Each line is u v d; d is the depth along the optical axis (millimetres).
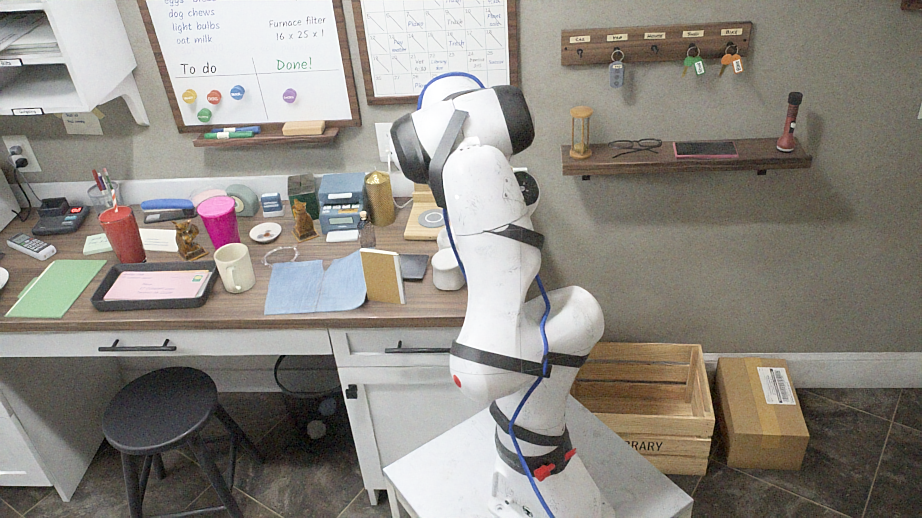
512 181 1062
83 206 2197
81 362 2411
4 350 1927
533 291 2337
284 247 1989
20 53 1719
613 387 2471
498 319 1071
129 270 1933
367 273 1743
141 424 1956
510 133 1103
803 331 2358
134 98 2003
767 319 2339
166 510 2280
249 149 2109
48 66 1985
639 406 2454
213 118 2047
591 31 1831
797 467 2216
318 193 2006
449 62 1908
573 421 1452
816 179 2044
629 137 2009
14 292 1922
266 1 1848
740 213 2123
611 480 1339
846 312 2303
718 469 2249
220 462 2411
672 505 1290
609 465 1365
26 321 1824
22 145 2143
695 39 1825
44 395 2227
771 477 2214
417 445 2048
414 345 1831
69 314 1833
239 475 2364
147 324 1800
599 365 2421
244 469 2382
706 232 2167
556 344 1106
